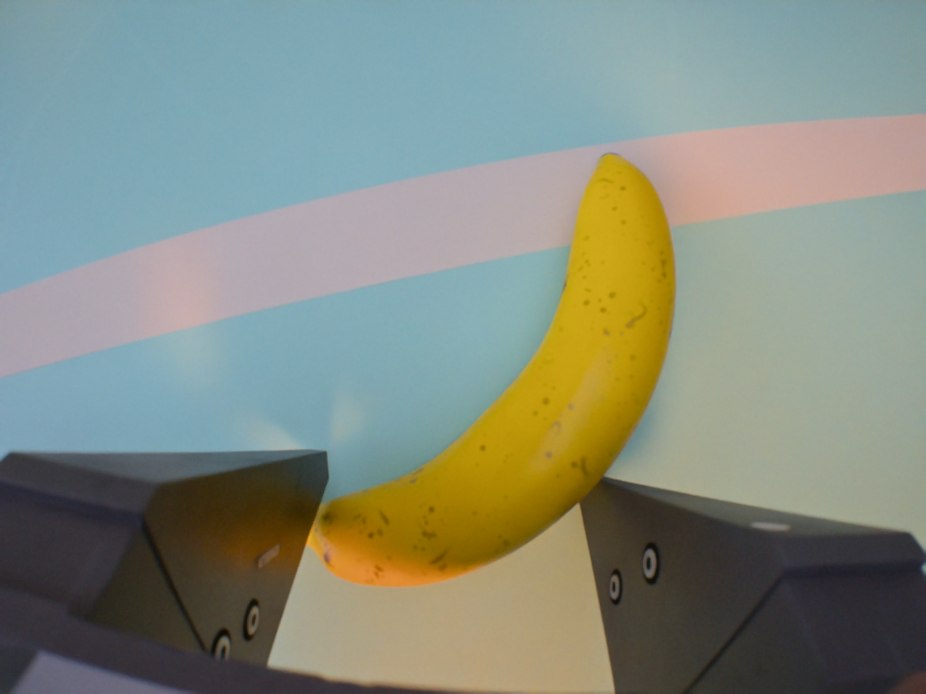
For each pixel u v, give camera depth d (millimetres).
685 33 163
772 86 162
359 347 157
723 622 64
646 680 85
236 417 155
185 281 157
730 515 75
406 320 157
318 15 161
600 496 130
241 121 159
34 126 159
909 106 163
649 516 97
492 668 153
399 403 156
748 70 162
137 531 51
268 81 160
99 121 159
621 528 112
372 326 157
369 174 159
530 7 162
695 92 162
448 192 159
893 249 160
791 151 161
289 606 153
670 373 157
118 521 52
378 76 161
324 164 159
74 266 157
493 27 162
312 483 130
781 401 157
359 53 161
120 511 52
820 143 161
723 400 157
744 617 60
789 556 55
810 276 159
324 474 143
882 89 163
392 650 153
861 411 158
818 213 160
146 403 155
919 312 159
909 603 50
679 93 161
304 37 161
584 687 153
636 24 162
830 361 158
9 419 154
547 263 158
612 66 162
